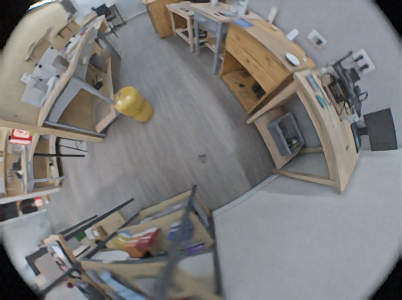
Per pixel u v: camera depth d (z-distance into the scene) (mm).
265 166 1059
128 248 358
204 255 472
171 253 210
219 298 150
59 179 847
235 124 1097
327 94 301
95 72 1009
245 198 942
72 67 249
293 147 785
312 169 629
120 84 1156
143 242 375
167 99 1122
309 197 440
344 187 256
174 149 1072
